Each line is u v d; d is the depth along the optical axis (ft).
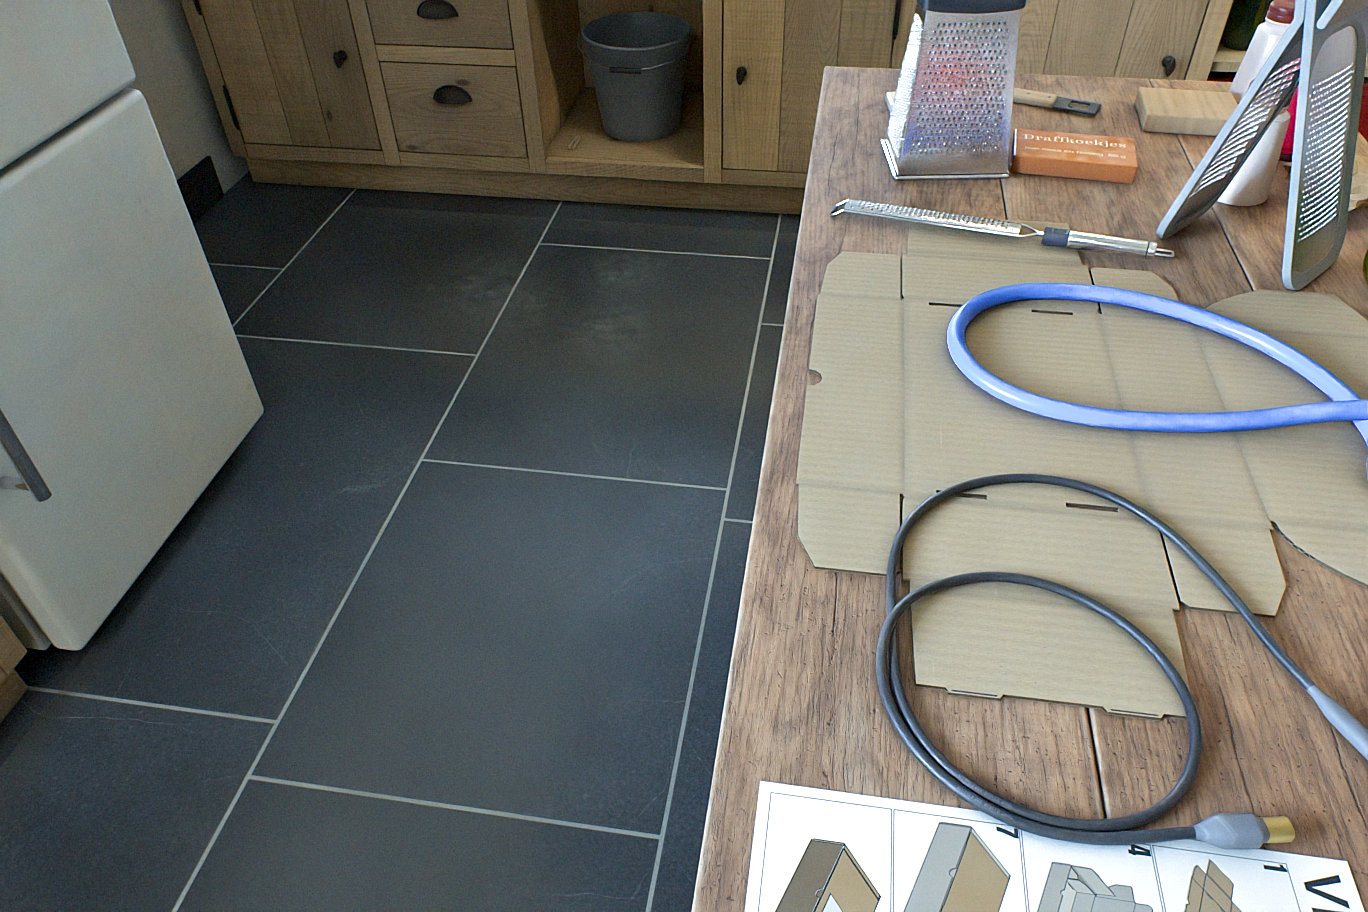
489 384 6.872
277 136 8.772
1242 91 3.697
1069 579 1.979
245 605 5.411
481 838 4.373
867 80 4.001
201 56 8.389
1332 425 2.319
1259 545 2.038
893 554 2.012
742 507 5.907
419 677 5.029
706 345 7.172
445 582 5.507
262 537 5.799
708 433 6.428
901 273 2.883
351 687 4.991
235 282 7.963
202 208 8.810
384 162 8.768
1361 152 3.419
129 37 7.789
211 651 5.179
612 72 8.163
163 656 5.161
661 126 8.676
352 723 4.832
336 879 4.247
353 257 8.225
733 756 1.707
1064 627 1.889
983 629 1.890
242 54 8.316
